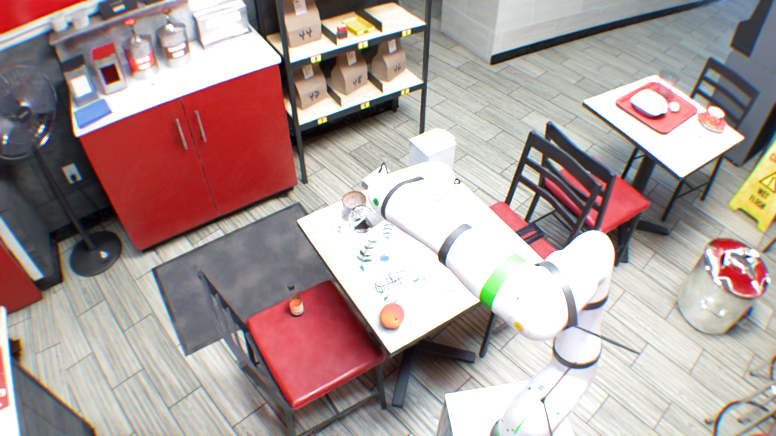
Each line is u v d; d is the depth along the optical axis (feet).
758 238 8.681
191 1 7.213
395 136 10.607
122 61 7.188
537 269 3.134
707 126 6.957
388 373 6.990
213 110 7.202
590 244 3.269
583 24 13.658
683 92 12.201
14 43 5.982
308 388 5.202
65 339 7.168
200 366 6.994
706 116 6.977
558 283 3.012
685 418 6.351
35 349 6.996
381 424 6.474
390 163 10.018
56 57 6.560
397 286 5.032
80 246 8.405
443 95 11.685
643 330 7.394
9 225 6.659
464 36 13.139
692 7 16.426
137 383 6.747
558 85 12.113
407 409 6.622
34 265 7.370
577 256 3.201
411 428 6.437
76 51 6.626
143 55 6.617
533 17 12.372
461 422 4.504
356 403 6.096
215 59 7.199
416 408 6.632
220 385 6.803
